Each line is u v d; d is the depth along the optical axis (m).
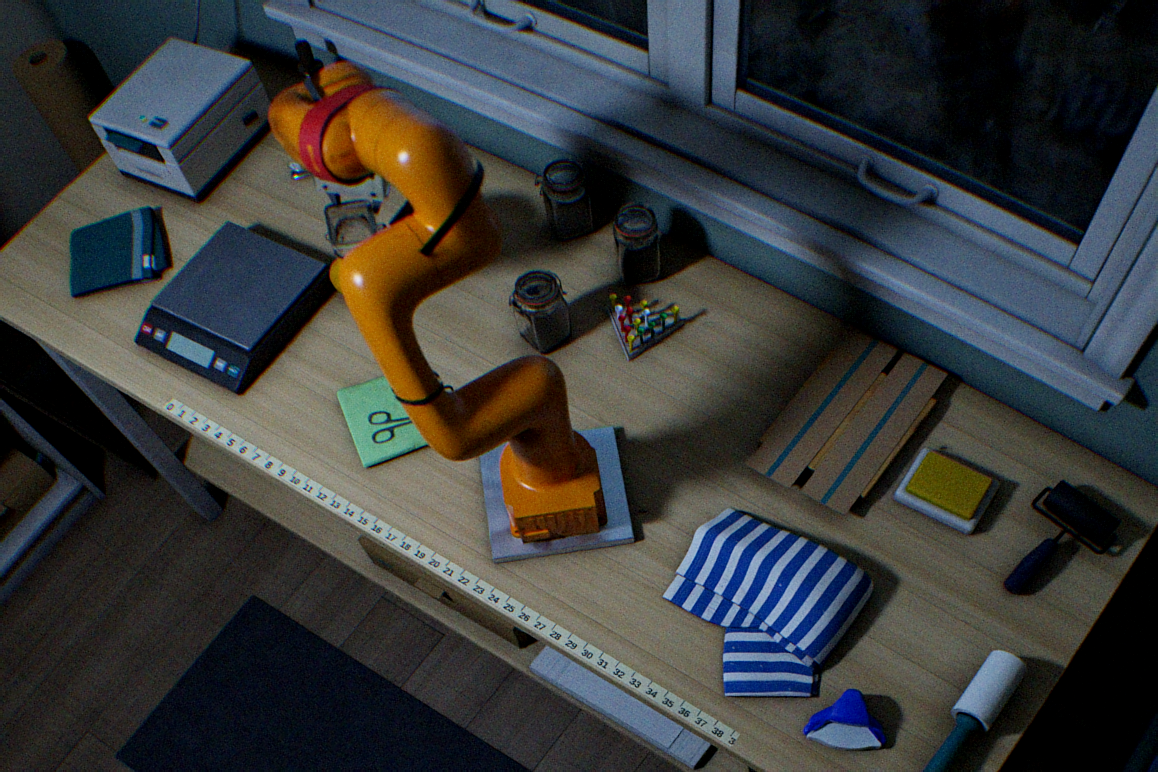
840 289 1.433
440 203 0.943
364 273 0.968
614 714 1.998
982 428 1.434
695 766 1.987
